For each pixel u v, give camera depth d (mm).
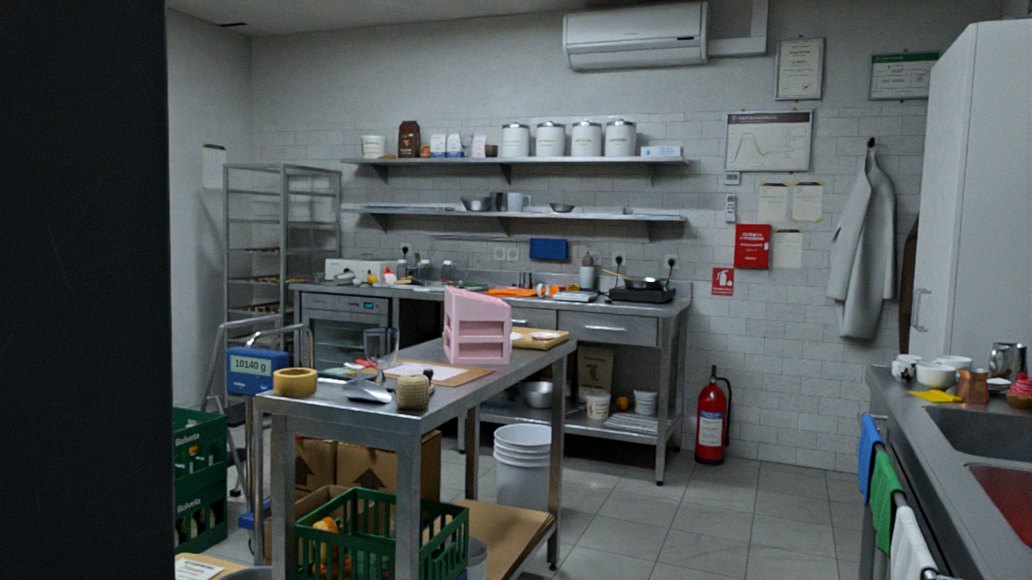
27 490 214
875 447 1425
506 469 3055
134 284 245
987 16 3463
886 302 3717
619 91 4149
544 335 2543
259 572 2029
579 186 4280
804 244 3842
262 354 2340
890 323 3717
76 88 221
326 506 1885
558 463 2619
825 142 3768
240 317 5157
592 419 3835
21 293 209
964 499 1085
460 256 4607
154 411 256
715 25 3927
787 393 3930
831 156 3762
